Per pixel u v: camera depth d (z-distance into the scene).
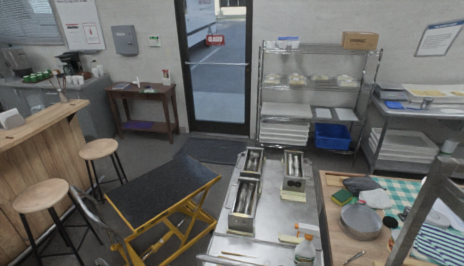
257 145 3.132
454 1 2.424
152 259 1.985
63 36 3.537
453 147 2.510
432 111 2.252
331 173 1.579
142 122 3.761
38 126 1.811
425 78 2.739
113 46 3.435
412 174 2.783
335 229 1.228
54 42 3.577
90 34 3.411
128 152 3.408
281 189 1.403
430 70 2.694
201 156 3.246
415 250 1.109
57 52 3.691
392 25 2.574
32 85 3.288
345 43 2.475
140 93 3.269
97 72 3.444
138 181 1.866
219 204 2.490
